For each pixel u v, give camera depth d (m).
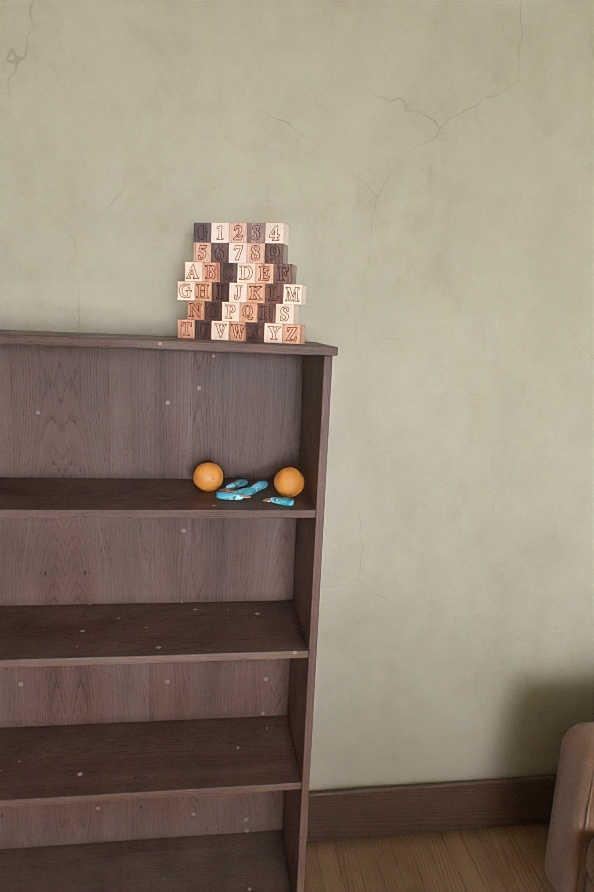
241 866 1.703
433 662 1.837
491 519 1.775
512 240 1.631
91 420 1.537
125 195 1.481
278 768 1.550
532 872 1.804
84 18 1.399
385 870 1.791
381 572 1.758
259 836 1.806
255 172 1.511
